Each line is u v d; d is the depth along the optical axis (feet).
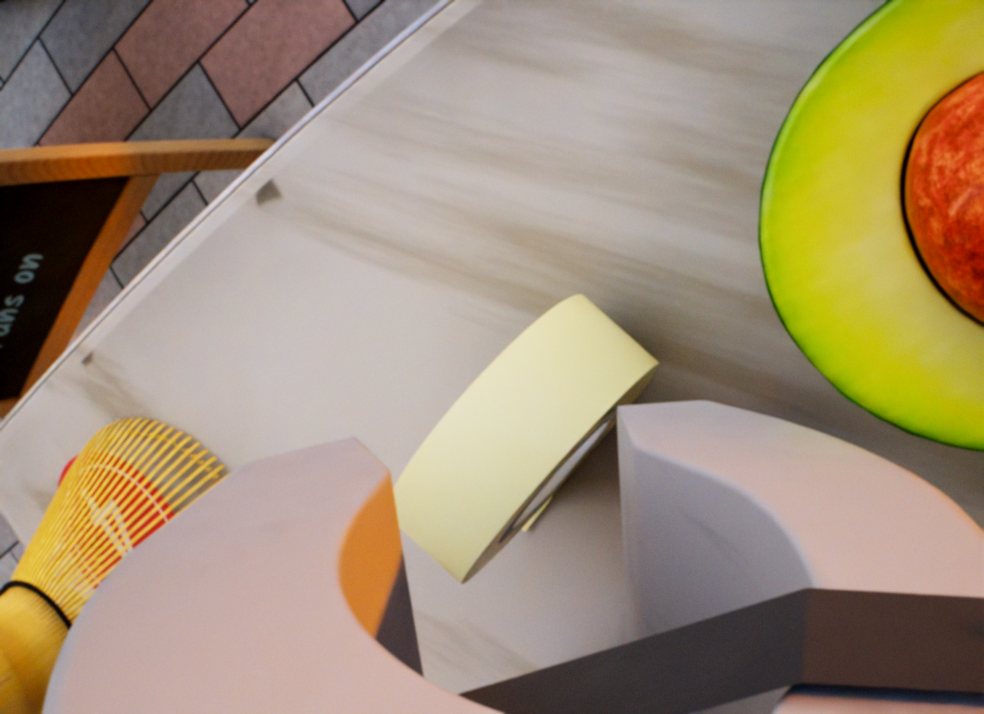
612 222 0.662
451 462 0.577
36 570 0.834
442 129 0.677
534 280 0.704
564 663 0.269
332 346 0.800
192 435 0.909
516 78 0.639
